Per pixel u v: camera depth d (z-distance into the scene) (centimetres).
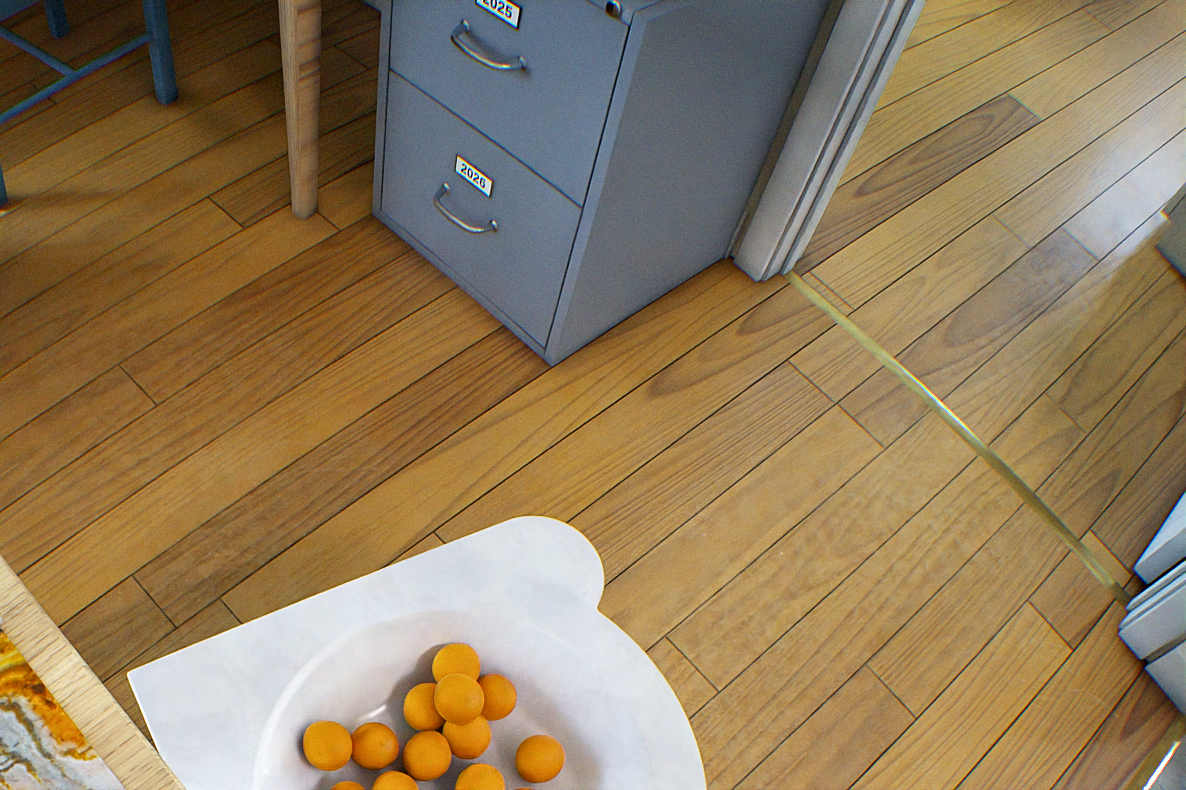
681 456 159.2
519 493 156.9
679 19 104.1
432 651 108.3
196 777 100.9
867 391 164.0
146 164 179.2
